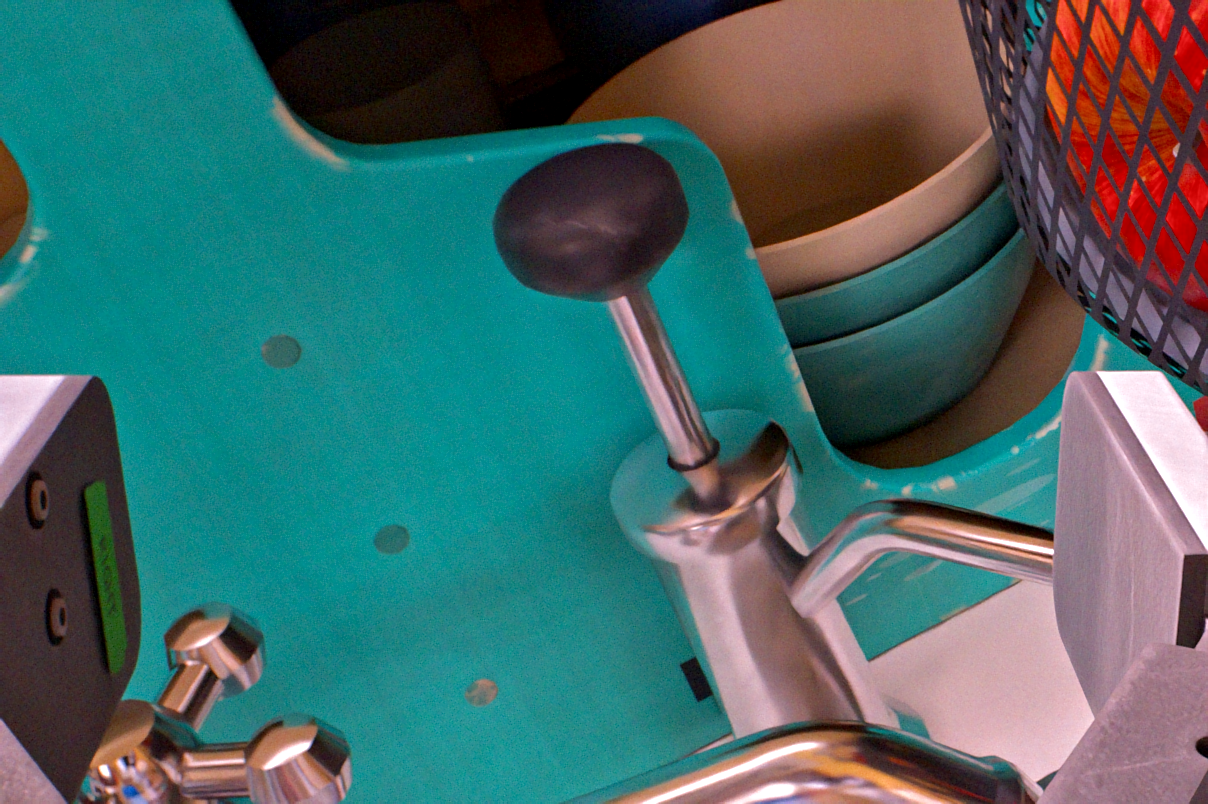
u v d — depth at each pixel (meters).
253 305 0.413
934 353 0.541
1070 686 0.524
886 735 0.337
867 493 0.515
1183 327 0.264
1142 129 0.234
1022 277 0.558
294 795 0.310
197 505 0.430
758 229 0.606
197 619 0.336
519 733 0.501
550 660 0.494
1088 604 0.150
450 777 0.498
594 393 0.462
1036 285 0.623
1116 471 0.140
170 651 0.335
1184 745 0.089
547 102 0.694
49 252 0.388
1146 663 0.096
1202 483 0.133
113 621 0.138
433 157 0.416
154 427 0.416
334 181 0.408
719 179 0.449
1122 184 0.256
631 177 0.394
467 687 0.487
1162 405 0.146
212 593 0.442
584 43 0.628
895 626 0.543
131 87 0.380
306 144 0.401
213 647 0.335
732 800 0.331
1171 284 0.249
